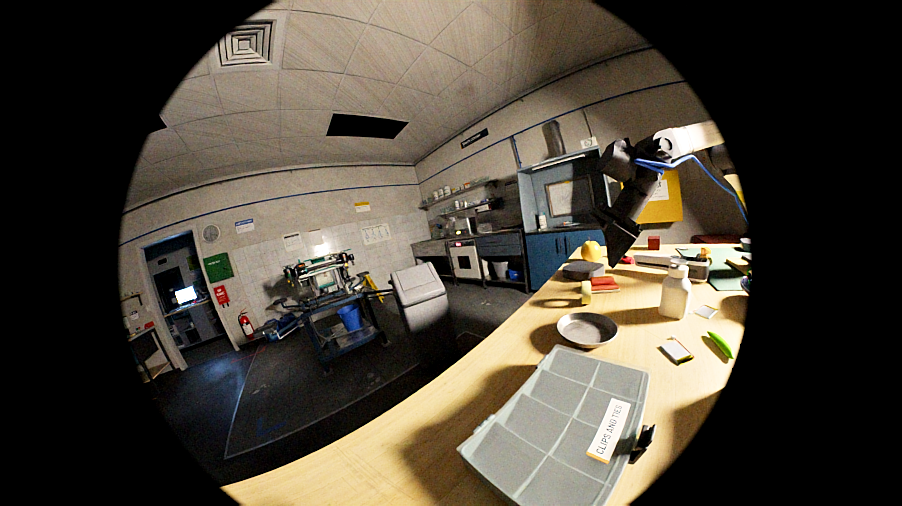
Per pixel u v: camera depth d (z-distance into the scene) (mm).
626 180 243
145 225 1167
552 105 1796
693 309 198
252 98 1060
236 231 2201
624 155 223
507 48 1204
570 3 530
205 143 1201
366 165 3440
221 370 1585
